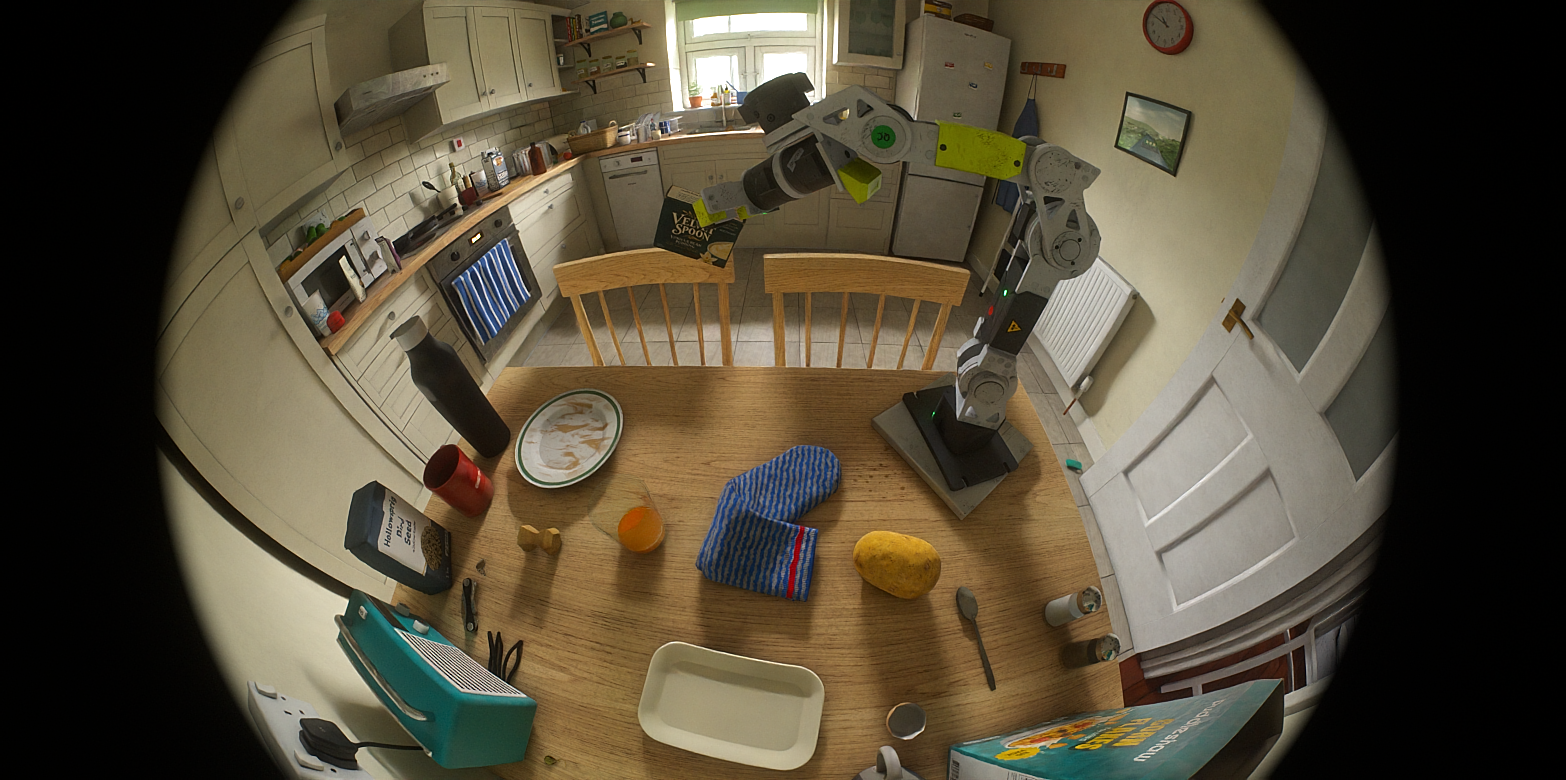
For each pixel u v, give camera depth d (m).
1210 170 0.461
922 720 0.252
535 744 0.220
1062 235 0.235
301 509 0.391
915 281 0.671
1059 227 0.232
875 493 0.463
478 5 0.706
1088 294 1.238
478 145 1.470
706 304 2.108
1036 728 0.213
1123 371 1.123
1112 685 0.230
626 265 0.712
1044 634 0.306
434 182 1.225
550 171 1.628
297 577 0.288
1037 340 1.774
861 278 0.688
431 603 0.309
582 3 1.400
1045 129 1.357
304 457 0.435
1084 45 0.785
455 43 0.742
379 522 0.244
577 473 0.464
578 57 1.763
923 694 0.284
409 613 0.262
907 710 0.271
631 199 2.263
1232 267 0.492
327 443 0.536
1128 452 0.946
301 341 0.422
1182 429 0.699
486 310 1.274
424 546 0.312
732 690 0.294
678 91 2.234
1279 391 0.304
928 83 1.553
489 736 0.166
